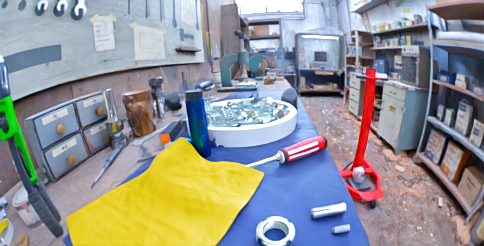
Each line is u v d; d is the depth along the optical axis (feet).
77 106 0.921
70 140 0.853
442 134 2.878
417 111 4.172
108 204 0.605
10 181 0.436
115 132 1.130
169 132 1.234
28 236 0.217
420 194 2.835
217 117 1.203
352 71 13.201
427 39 3.594
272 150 1.051
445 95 3.149
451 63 2.456
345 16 12.395
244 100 1.958
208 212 0.577
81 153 0.950
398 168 4.235
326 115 10.399
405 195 3.100
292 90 1.842
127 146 1.249
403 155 4.837
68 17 1.003
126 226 0.505
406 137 4.612
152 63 2.755
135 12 2.107
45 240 0.276
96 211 0.546
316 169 0.809
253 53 10.268
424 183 3.113
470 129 1.725
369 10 8.075
